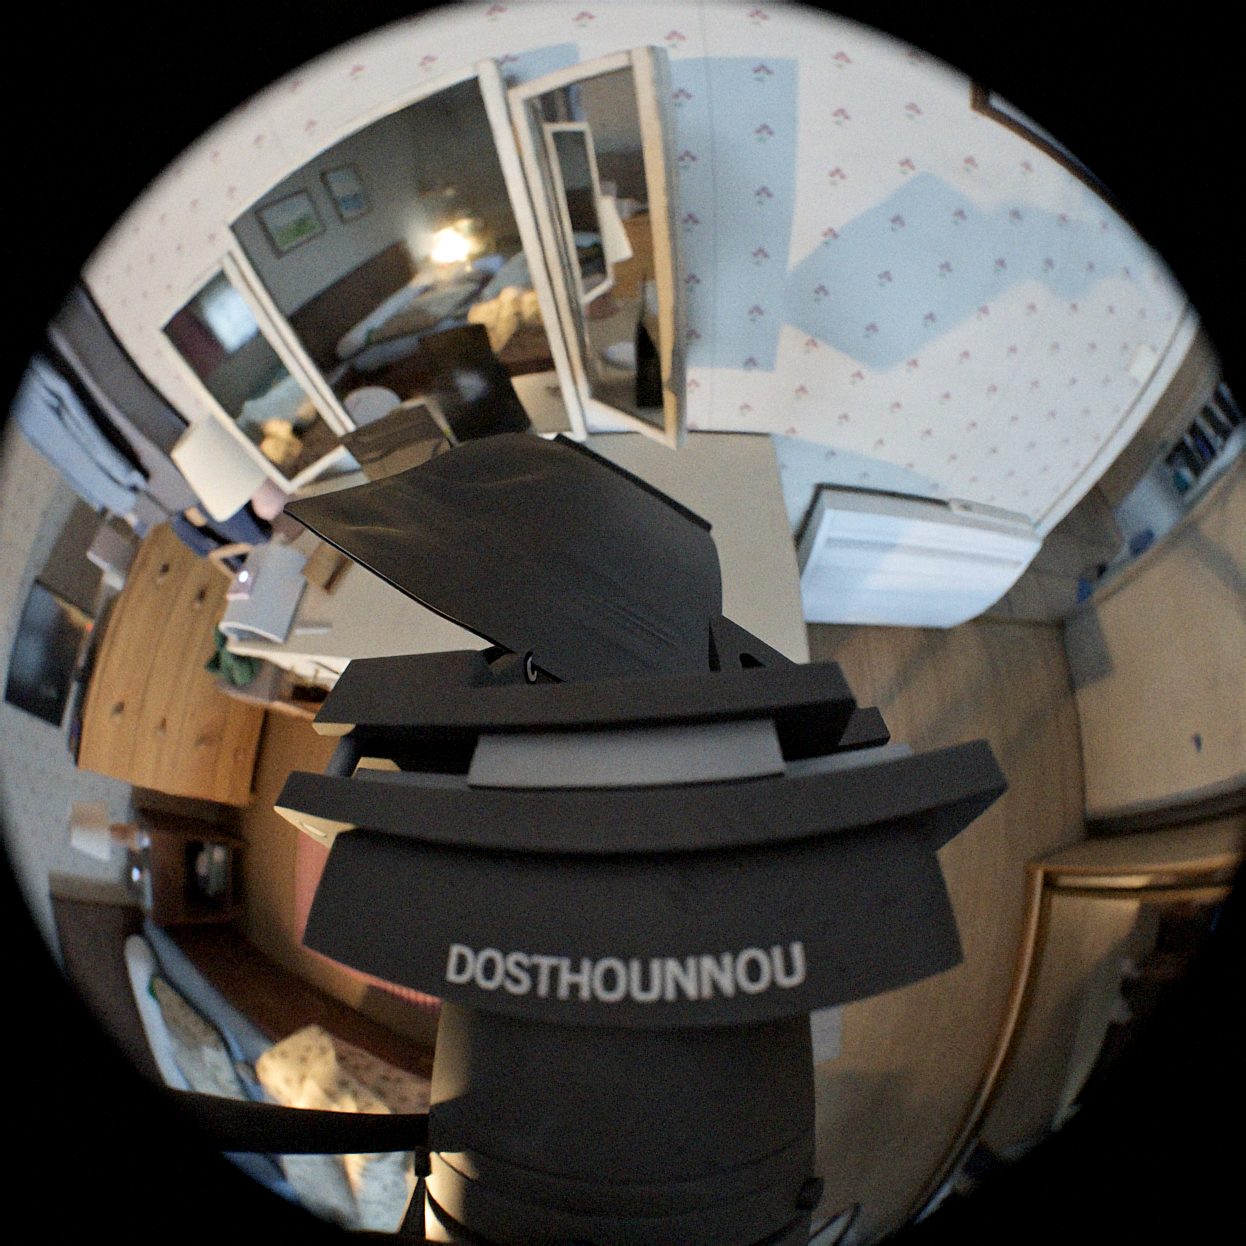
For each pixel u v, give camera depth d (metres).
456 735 0.053
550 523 0.144
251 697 0.871
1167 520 1.173
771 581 0.495
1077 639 0.970
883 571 0.771
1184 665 0.382
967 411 0.456
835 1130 0.491
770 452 0.589
